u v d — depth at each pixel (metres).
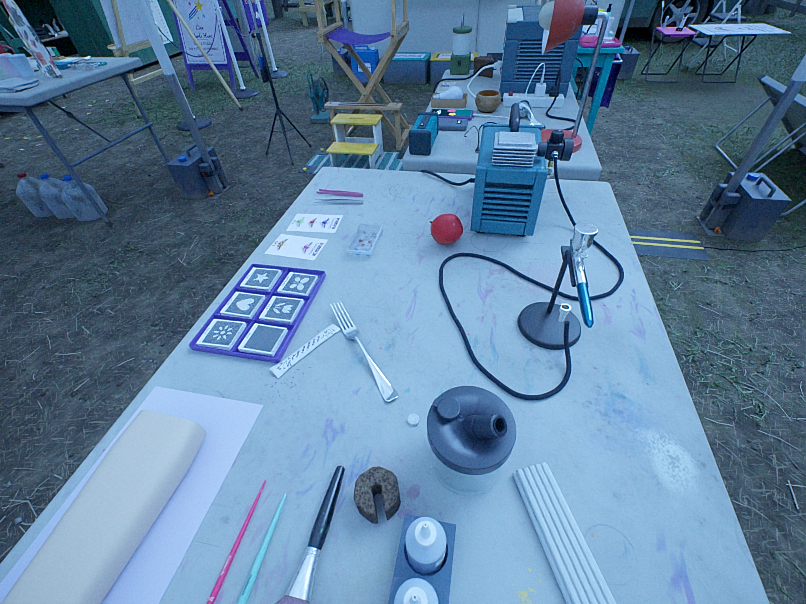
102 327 1.645
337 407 0.495
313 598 0.352
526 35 1.229
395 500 0.381
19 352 1.559
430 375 0.526
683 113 3.209
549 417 0.474
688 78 3.920
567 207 0.767
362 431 0.470
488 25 4.036
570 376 0.516
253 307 0.626
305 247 0.753
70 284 1.869
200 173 2.380
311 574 0.353
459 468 0.356
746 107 3.252
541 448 0.446
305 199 0.900
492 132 0.775
